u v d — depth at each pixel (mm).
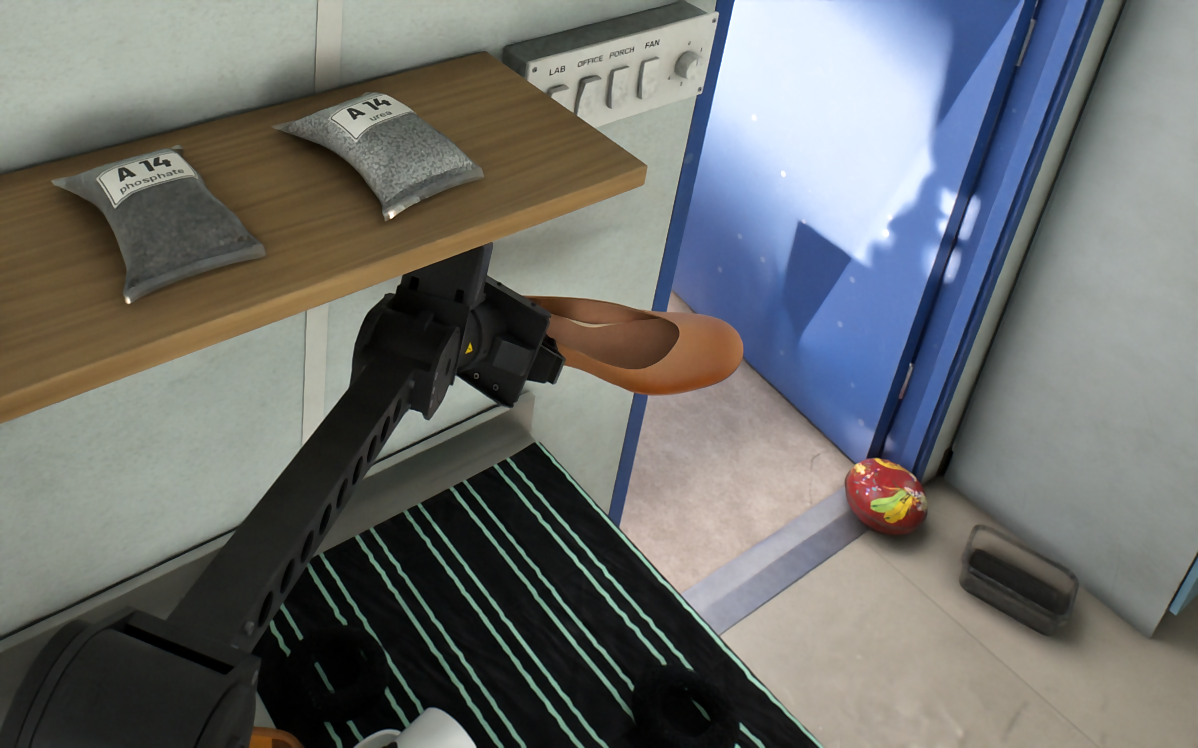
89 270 706
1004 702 1898
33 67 782
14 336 647
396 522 1196
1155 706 1911
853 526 2210
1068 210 2007
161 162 746
